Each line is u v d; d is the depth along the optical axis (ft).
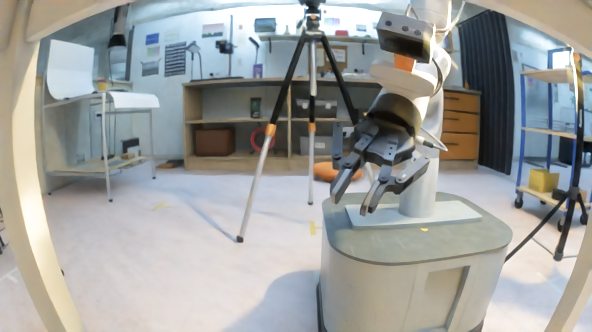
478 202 5.474
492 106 8.165
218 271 3.228
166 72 10.571
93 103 7.522
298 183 7.562
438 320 1.702
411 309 1.600
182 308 2.425
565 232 1.966
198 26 10.239
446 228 1.945
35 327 1.392
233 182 7.645
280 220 4.980
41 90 5.180
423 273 1.549
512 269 2.669
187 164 9.337
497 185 6.785
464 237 1.750
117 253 3.336
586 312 1.278
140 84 10.655
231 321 2.321
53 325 0.702
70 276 2.481
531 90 9.723
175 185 7.226
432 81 1.058
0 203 0.607
